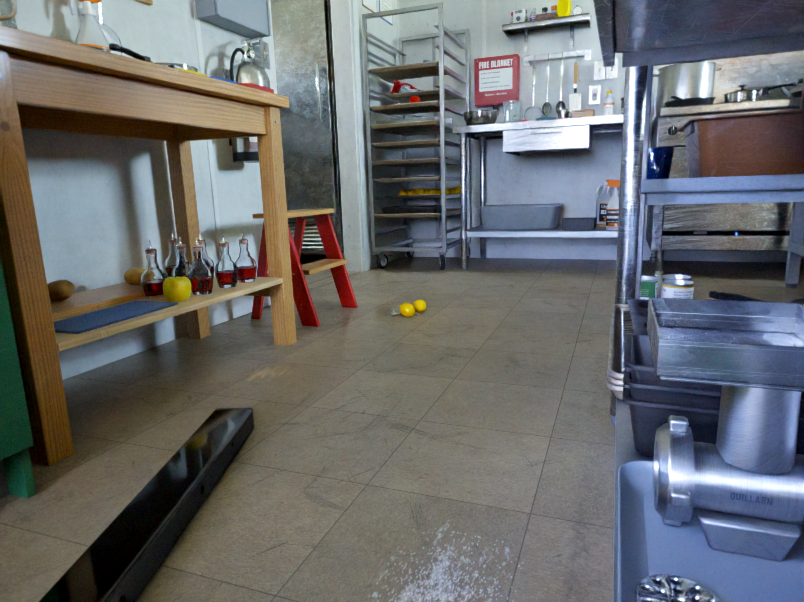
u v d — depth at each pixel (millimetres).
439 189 3968
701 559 444
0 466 1046
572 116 3538
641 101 1110
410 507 975
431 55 4060
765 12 617
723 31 691
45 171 1648
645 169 1240
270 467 1131
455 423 1310
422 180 3535
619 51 777
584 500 980
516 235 3476
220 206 2370
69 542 911
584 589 768
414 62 4114
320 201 3827
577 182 3877
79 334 1242
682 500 433
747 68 3407
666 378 395
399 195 3923
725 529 446
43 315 1141
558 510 953
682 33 693
